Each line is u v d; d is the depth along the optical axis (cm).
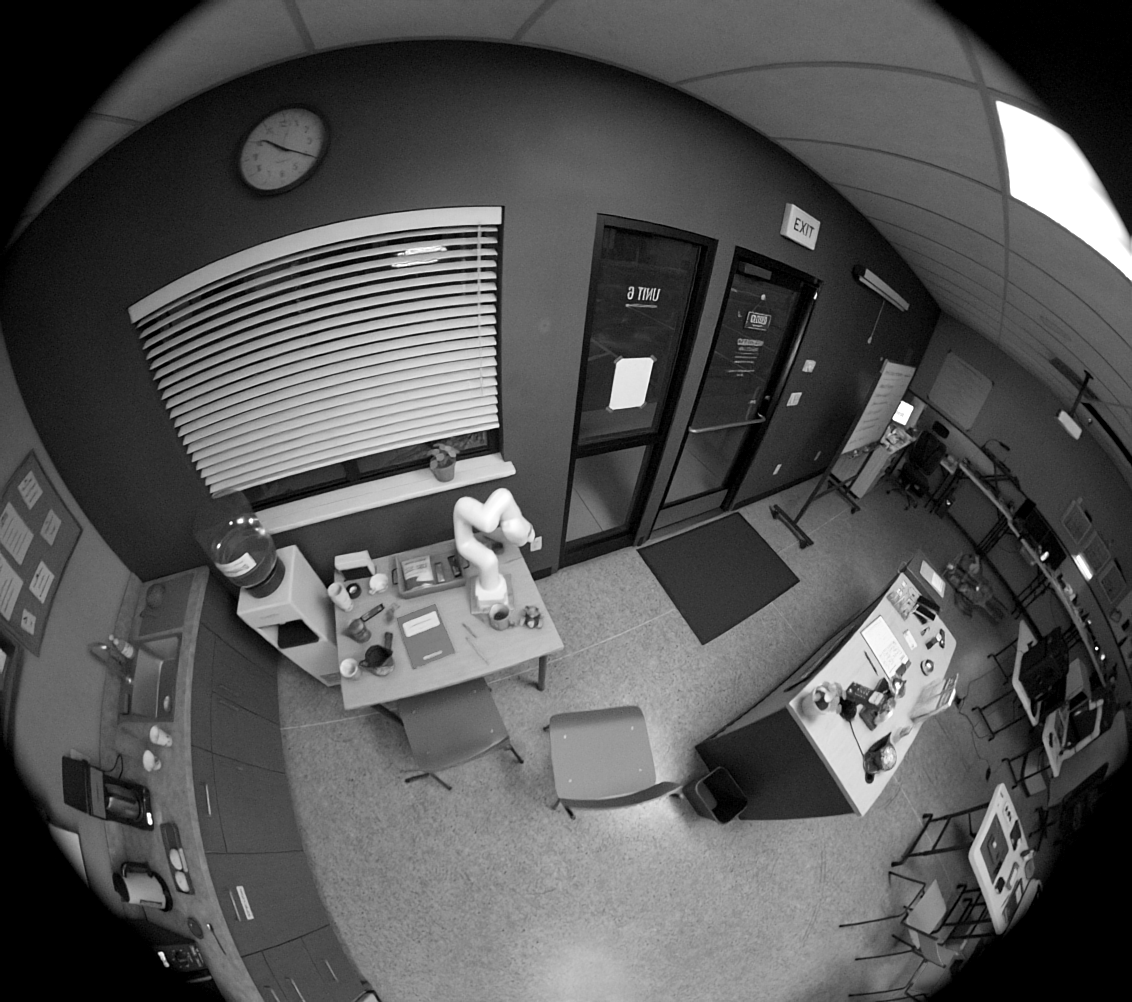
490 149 70.5
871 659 104.7
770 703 140.8
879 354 255.1
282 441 105.3
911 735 75.1
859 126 41.5
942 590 123.4
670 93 66.6
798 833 109.9
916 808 93.2
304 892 56.0
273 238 59.8
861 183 85.3
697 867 105.0
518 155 74.9
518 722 167.1
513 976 53.3
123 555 76.8
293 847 74.3
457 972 50.4
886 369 177.3
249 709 107.0
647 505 236.7
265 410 96.0
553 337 128.2
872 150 50.8
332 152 50.9
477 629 133.1
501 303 111.3
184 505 90.7
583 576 244.6
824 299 171.1
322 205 61.4
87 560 50.9
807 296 172.0
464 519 116.8
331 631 140.6
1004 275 56.1
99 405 44.1
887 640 110.2
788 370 207.7
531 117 65.9
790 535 290.6
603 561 255.8
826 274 156.3
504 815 127.3
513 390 137.1
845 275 162.4
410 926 68.2
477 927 75.8
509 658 125.5
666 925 79.2
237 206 45.7
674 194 100.4
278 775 100.9
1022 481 207.2
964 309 180.5
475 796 133.1
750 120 74.7
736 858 105.8
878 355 255.3
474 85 51.8
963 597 219.7
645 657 202.1
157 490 78.8
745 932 66.7
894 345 260.2
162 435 70.7
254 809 69.1
